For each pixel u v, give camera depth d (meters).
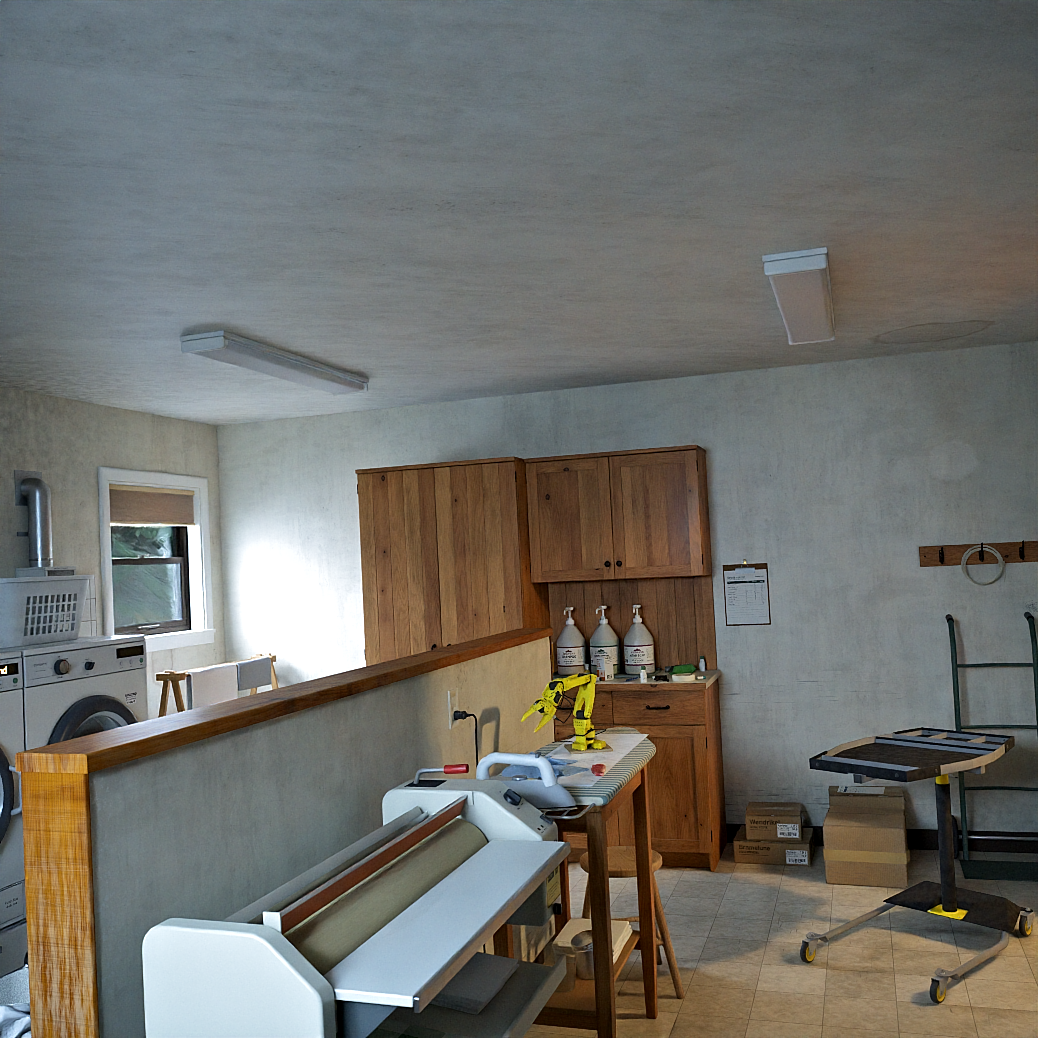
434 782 2.442
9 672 3.680
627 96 2.071
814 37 1.863
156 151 2.220
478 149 2.302
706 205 2.751
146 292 3.314
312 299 3.507
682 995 3.467
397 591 5.412
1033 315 4.320
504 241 2.977
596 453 5.238
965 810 4.772
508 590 5.215
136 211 2.578
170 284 3.238
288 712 2.163
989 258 3.403
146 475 5.670
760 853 4.913
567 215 2.777
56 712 3.890
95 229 2.693
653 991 3.329
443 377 5.100
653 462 5.152
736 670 5.314
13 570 4.751
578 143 2.296
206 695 5.423
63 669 3.903
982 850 4.918
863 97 2.125
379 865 1.926
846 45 1.899
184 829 1.831
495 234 2.909
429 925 1.770
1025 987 3.406
